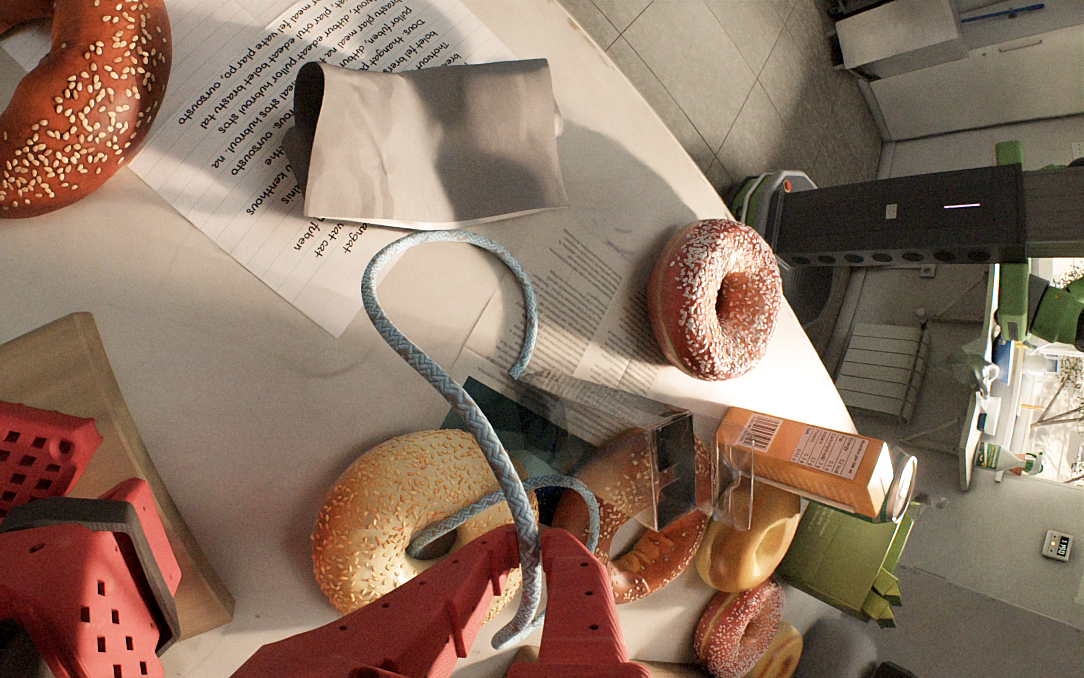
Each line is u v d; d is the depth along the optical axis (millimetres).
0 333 105
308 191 135
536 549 103
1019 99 1607
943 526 1253
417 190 174
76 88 88
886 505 260
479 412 107
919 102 2131
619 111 243
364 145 144
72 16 84
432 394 202
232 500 159
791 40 1893
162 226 139
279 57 153
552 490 239
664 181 264
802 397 371
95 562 63
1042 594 833
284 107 158
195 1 130
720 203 292
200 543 151
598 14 1279
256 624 163
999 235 748
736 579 282
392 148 156
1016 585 920
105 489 119
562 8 219
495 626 228
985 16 1563
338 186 142
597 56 233
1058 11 1194
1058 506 931
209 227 148
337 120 131
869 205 1089
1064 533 871
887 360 1740
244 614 160
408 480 161
